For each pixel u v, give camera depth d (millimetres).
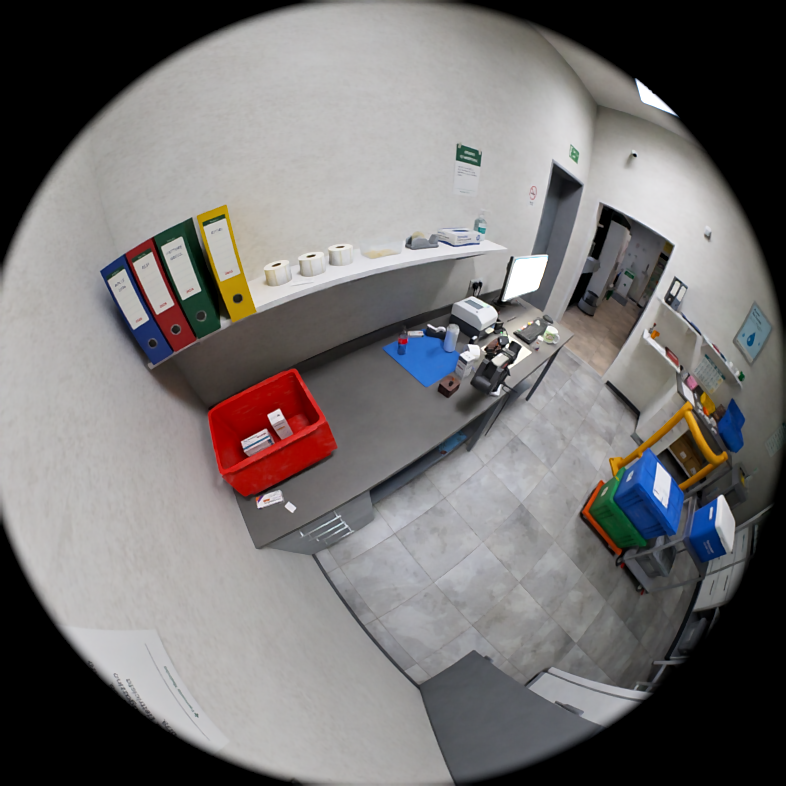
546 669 653
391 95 434
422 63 307
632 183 894
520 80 382
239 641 255
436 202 945
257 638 311
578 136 819
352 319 1200
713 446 968
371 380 1194
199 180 399
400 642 993
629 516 995
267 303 638
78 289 192
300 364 1173
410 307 1378
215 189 456
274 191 580
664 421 1404
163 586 201
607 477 1635
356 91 382
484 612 1094
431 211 973
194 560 336
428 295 1391
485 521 1536
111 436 264
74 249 148
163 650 95
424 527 1535
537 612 1017
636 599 773
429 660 888
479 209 1097
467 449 1902
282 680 234
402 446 968
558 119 656
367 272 767
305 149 513
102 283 290
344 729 162
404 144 645
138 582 155
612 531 1145
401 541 1473
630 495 976
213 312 523
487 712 295
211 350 841
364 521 1354
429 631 1040
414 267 1183
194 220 485
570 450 1864
